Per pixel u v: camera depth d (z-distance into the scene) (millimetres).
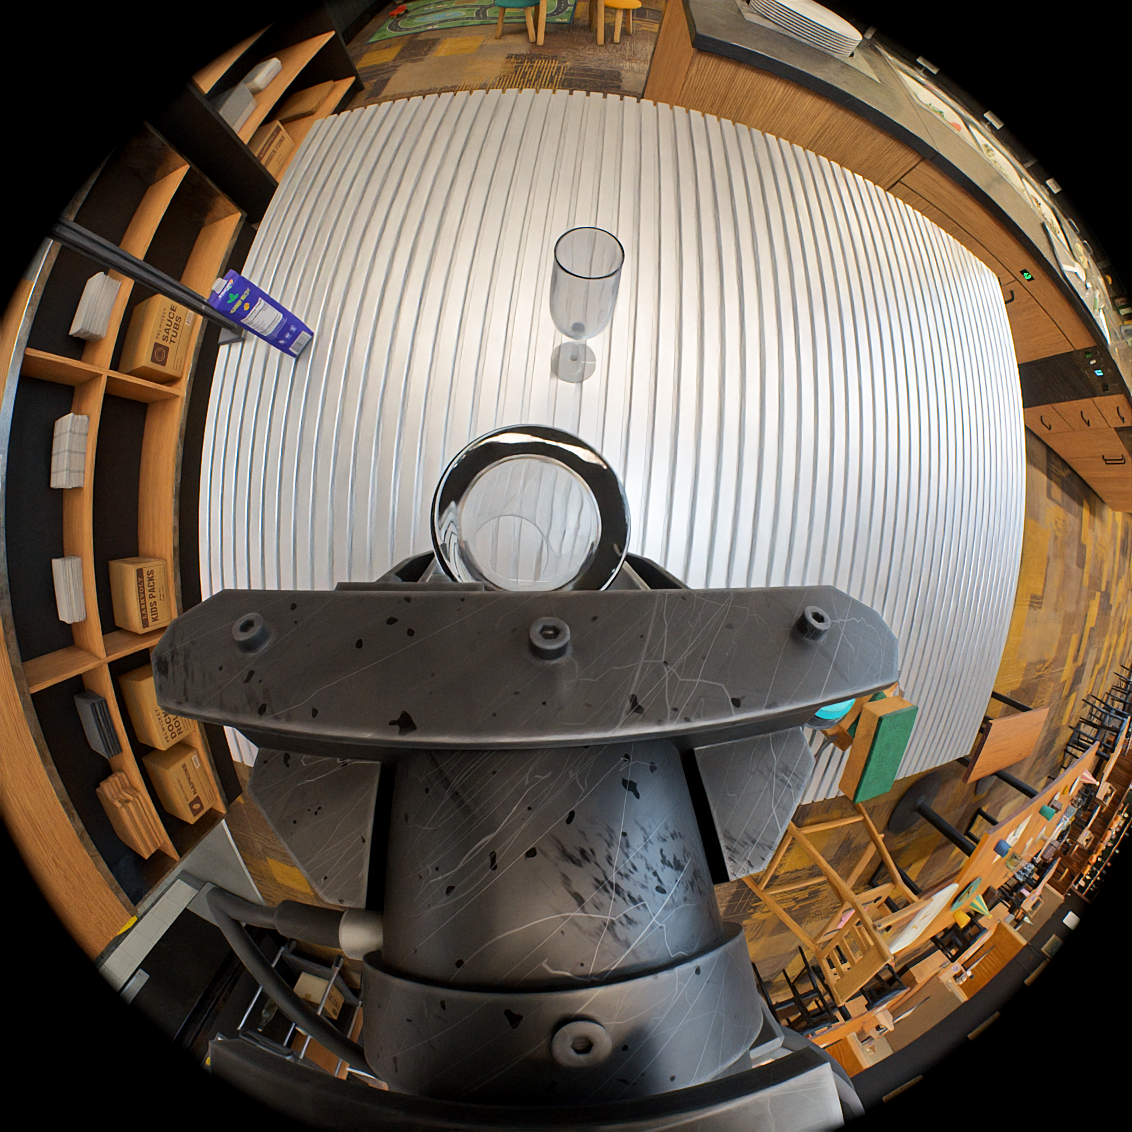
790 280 429
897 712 368
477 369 431
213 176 577
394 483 443
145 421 879
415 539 460
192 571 1117
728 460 454
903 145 295
